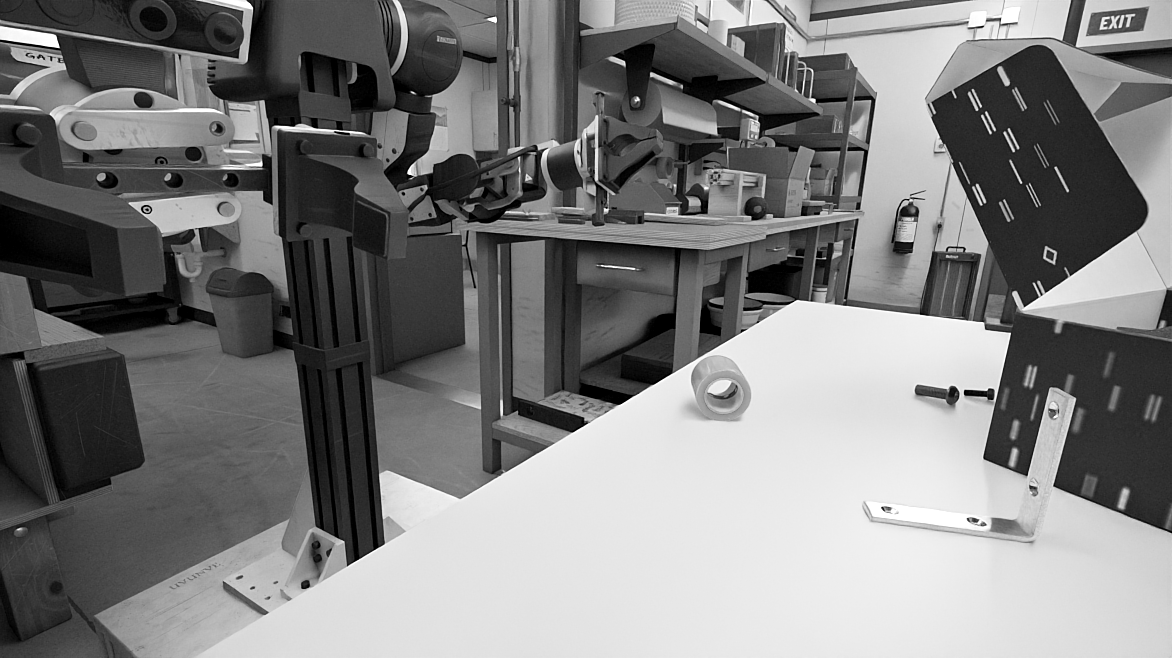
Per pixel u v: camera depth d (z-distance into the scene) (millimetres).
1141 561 345
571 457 461
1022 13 4053
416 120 735
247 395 2688
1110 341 393
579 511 383
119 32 204
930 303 4388
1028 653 273
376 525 757
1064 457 423
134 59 212
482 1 4682
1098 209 382
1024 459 447
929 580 323
